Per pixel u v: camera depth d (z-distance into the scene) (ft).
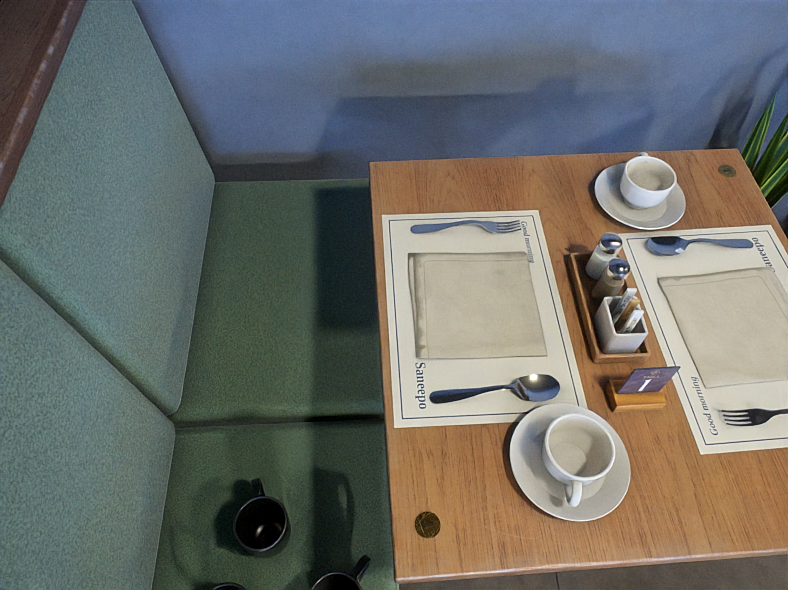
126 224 3.187
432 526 2.455
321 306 4.146
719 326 3.010
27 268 2.402
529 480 2.535
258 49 4.265
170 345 3.595
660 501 2.531
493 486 2.552
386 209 3.409
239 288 4.216
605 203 3.413
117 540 2.813
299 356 3.928
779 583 4.610
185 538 3.299
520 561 2.390
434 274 3.155
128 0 3.461
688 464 2.622
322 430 3.658
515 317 3.016
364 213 4.624
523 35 4.287
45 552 2.299
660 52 4.465
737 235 3.350
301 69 4.418
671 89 4.751
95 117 2.971
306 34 4.189
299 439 3.623
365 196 4.723
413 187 3.508
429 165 3.611
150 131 3.594
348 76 4.490
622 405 2.693
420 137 5.019
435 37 4.263
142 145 3.468
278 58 4.333
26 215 2.372
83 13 2.955
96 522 2.656
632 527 2.470
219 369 3.865
